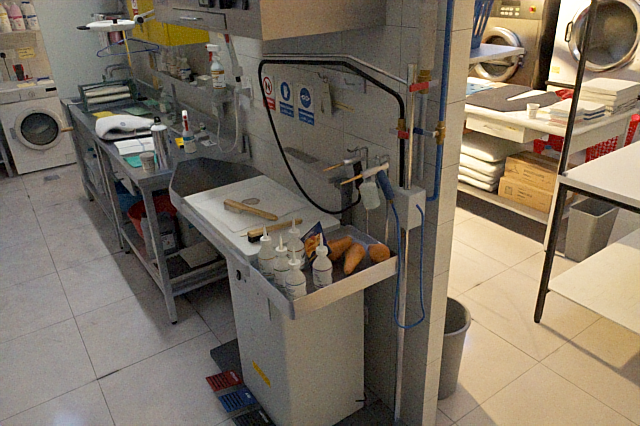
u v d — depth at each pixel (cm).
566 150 222.0
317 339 178.0
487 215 378.7
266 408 206.9
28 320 284.8
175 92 329.1
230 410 206.6
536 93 370.9
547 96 359.6
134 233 328.9
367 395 225.0
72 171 501.7
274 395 193.1
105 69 384.1
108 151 276.0
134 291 306.6
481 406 216.9
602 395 219.6
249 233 161.6
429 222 162.2
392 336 199.9
